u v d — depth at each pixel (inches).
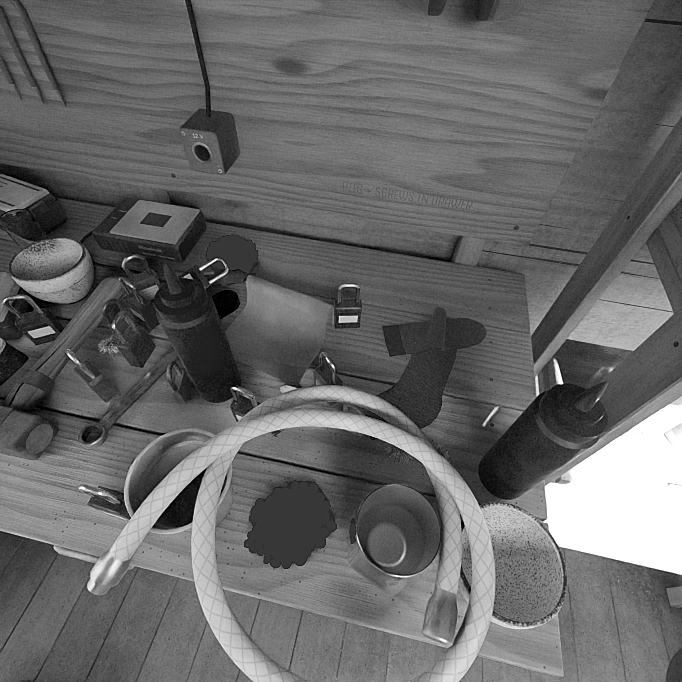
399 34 16.66
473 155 19.97
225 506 15.14
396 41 16.88
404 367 20.80
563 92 17.07
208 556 12.00
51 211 25.84
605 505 35.13
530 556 14.45
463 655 11.23
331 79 18.58
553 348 26.55
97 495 13.46
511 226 22.67
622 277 26.08
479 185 21.15
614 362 28.24
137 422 18.46
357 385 20.07
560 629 42.04
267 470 17.27
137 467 14.01
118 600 42.33
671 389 14.85
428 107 18.65
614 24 15.02
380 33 16.77
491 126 18.73
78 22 18.93
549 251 25.72
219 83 19.79
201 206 28.86
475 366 20.99
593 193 22.15
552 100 17.38
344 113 19.67
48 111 23.08
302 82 18.94
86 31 19.17
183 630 40.95
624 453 24.08
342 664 39.71
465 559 14.93
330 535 15.78
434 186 21.73
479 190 21.37
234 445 13.30
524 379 20.59
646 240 19.10
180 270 24.77
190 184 25.08
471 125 18.88
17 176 30.34
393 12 16.12
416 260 26.01
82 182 29.44
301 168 22.56
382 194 22.77
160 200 27.78
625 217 20.01
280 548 14.84
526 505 16.75
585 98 17.07
